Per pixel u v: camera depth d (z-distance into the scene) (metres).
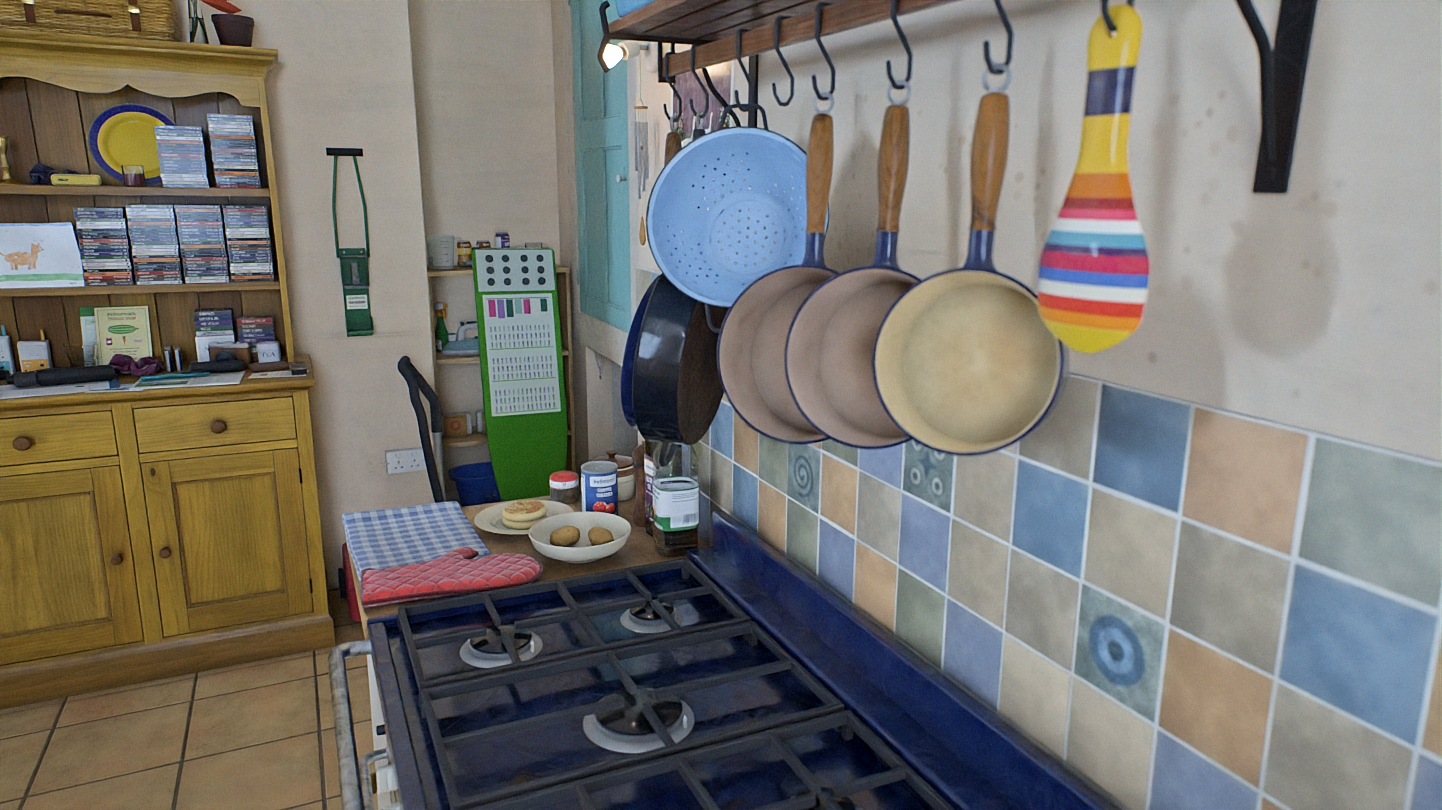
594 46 3.743
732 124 1.597
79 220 2.960
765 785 1.133
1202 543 0.821
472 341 4.451
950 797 1.050
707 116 1.681
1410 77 0.654
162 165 3.011
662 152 1.897
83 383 2.980
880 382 0.840
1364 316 0.692
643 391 1.318
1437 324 0.651
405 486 3.799
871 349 1.012
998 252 1.030
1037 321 0.848
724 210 1.300
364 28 3.401
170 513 3.021
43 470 2.860
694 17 1.263
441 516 1.961
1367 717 0.710
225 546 3.115
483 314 4.052
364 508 3.751
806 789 1.096
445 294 4.356
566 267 4.285
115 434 2.922
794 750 1.202
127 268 3.038
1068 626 0.975
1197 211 0.806
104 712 2.919
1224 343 0.794
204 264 3.120
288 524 3.172
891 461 1.239
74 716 2.900
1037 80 0.958
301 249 3.465
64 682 2.993
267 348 3.259
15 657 2.936
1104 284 0.701
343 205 3.491
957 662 1.150
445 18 4.117
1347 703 0.722
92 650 3.016
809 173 1.045
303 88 3.362
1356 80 0.684
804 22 1.054
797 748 1.206
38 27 2.813
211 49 2.956
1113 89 0.686
